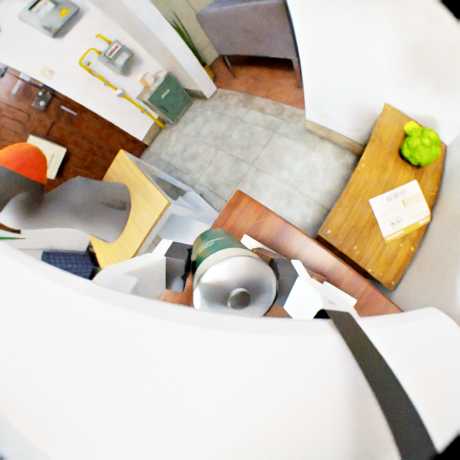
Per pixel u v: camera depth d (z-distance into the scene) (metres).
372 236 0.410
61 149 0.984
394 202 0.384
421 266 0.287
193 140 1.402
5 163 0.194
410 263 0.349
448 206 0.240
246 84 1.265
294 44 0.684
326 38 0.341
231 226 0.285
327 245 0.658
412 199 0.353
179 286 0.075
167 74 1.130
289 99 1.082
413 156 0.313
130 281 0.050
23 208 0.290
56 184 1.159
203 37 1.206
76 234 1.560
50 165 0.975
